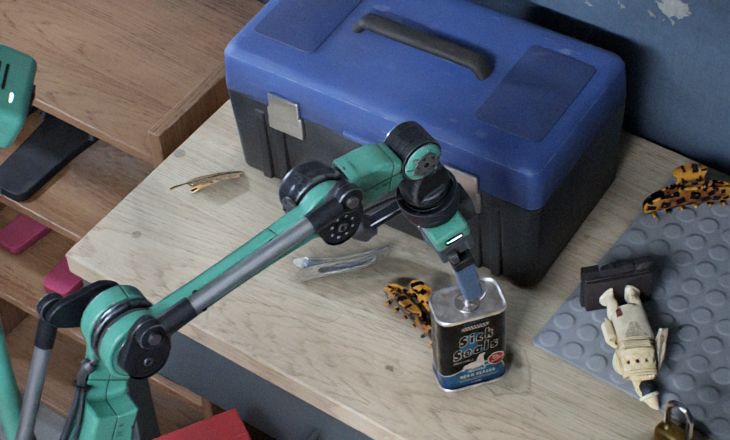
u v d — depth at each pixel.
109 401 1.625
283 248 1.547
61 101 2.324
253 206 2.114
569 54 1.985
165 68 2.353
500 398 1.903
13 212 2.875
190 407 2.895
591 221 2.062
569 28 2.126
